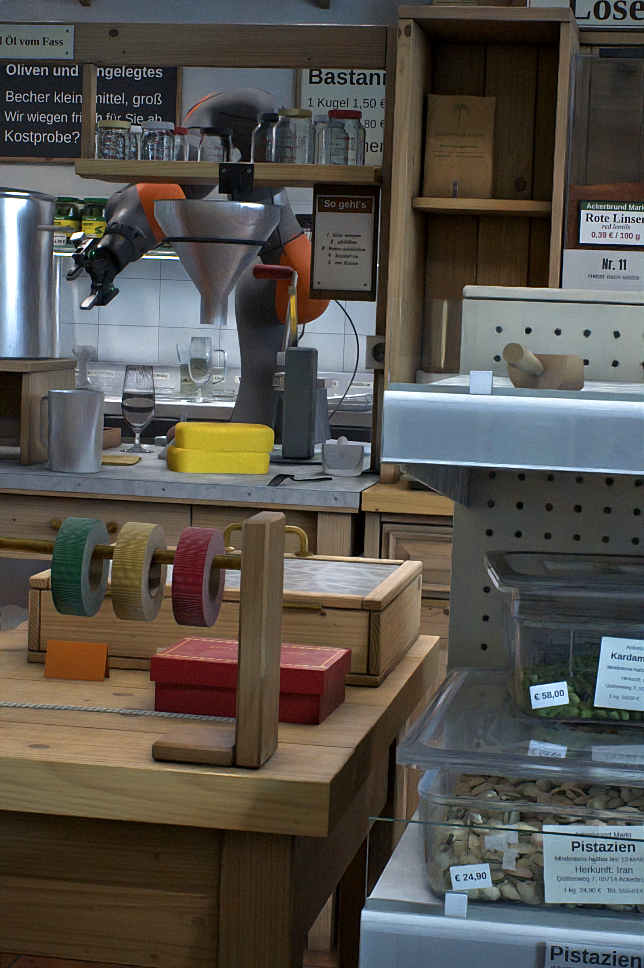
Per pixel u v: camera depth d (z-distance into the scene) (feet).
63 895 5.235
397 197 11.831
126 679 6.215
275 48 12.711
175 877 5.174
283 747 5.349
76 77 20.232
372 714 5.826
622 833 4.104
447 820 4.448
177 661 5.711
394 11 19.609
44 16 20.253
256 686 5.057
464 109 12.307
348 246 12.721
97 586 5.263
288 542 11.642
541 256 12.733
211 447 12.265
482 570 5.523
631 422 3.937
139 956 5.211
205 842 5.151
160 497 11.647
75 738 5.362
